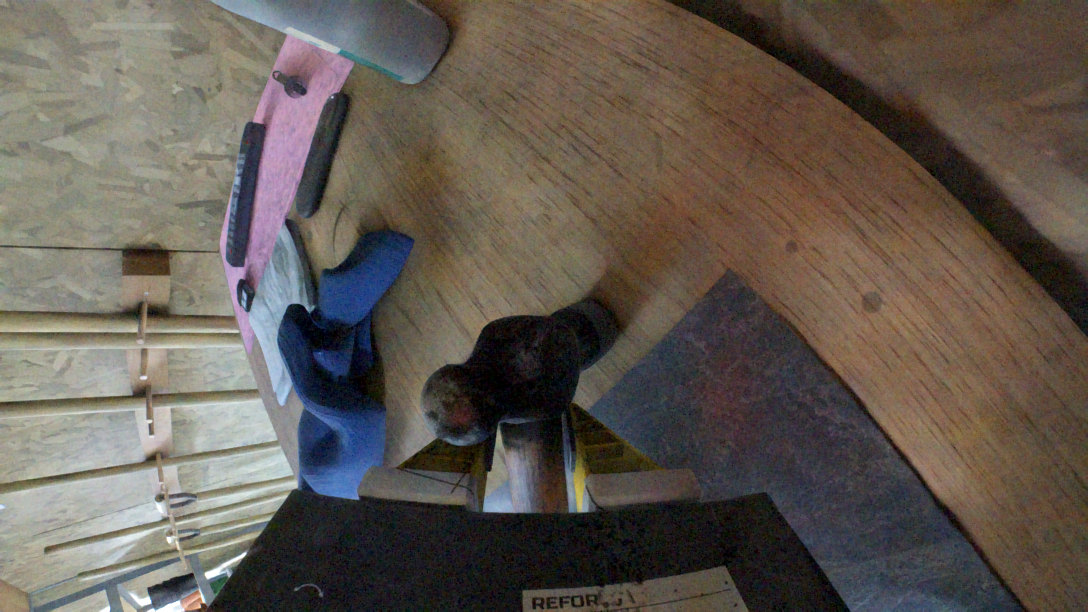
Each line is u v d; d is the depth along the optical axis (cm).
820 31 11.2
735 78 13.9
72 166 31.9
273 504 164.3
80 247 38.9
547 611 5.2
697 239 15.4
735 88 14.0
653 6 15.4
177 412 78.5
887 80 10.4
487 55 20.9
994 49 5.6
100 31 25.5
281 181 36.8
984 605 8.2
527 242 19.9
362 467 24.3
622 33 16.4
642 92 16.2
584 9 17.4
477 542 6.7
